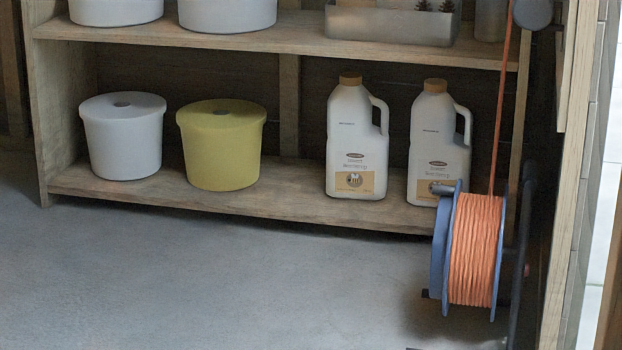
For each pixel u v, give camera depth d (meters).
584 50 1.295
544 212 2.037
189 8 1.921
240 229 2.053
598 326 0.611
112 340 1.643
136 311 1.735
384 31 1.853
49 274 1.857
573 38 1.296
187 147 2.073
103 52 2.320
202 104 2.149
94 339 1.644
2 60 2.365
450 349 1.628
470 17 2.075
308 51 1.848
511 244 1.903
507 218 1.883
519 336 1.664
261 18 1.937
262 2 1.924
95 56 2.330
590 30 1.282
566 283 1.438
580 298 1.463
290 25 1.991
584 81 1.312
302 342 1.647
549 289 1.448
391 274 1.874
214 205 2.030
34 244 1.975
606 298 0.583
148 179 2.146
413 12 1.824
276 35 1.914
